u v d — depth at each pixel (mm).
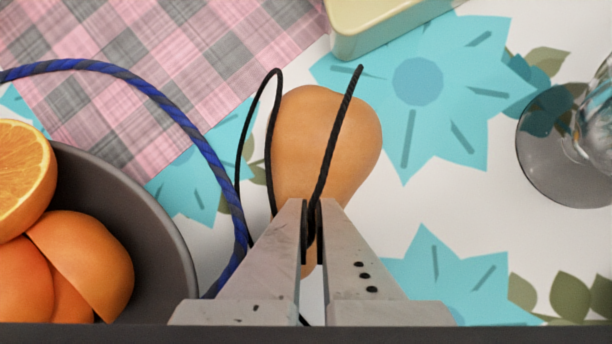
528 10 267
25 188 180
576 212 248
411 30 272
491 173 255
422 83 267
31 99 290
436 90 265
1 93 295
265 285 95
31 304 193
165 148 276
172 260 212
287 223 140
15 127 203
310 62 276
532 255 247
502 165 255
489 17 268
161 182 274
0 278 186
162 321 222
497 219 252
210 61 281
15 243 200
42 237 190
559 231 247
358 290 92
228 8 285
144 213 215
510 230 250
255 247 118
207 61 281
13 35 298
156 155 276
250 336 60
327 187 211
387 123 266
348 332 61
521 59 263
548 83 259
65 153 215
